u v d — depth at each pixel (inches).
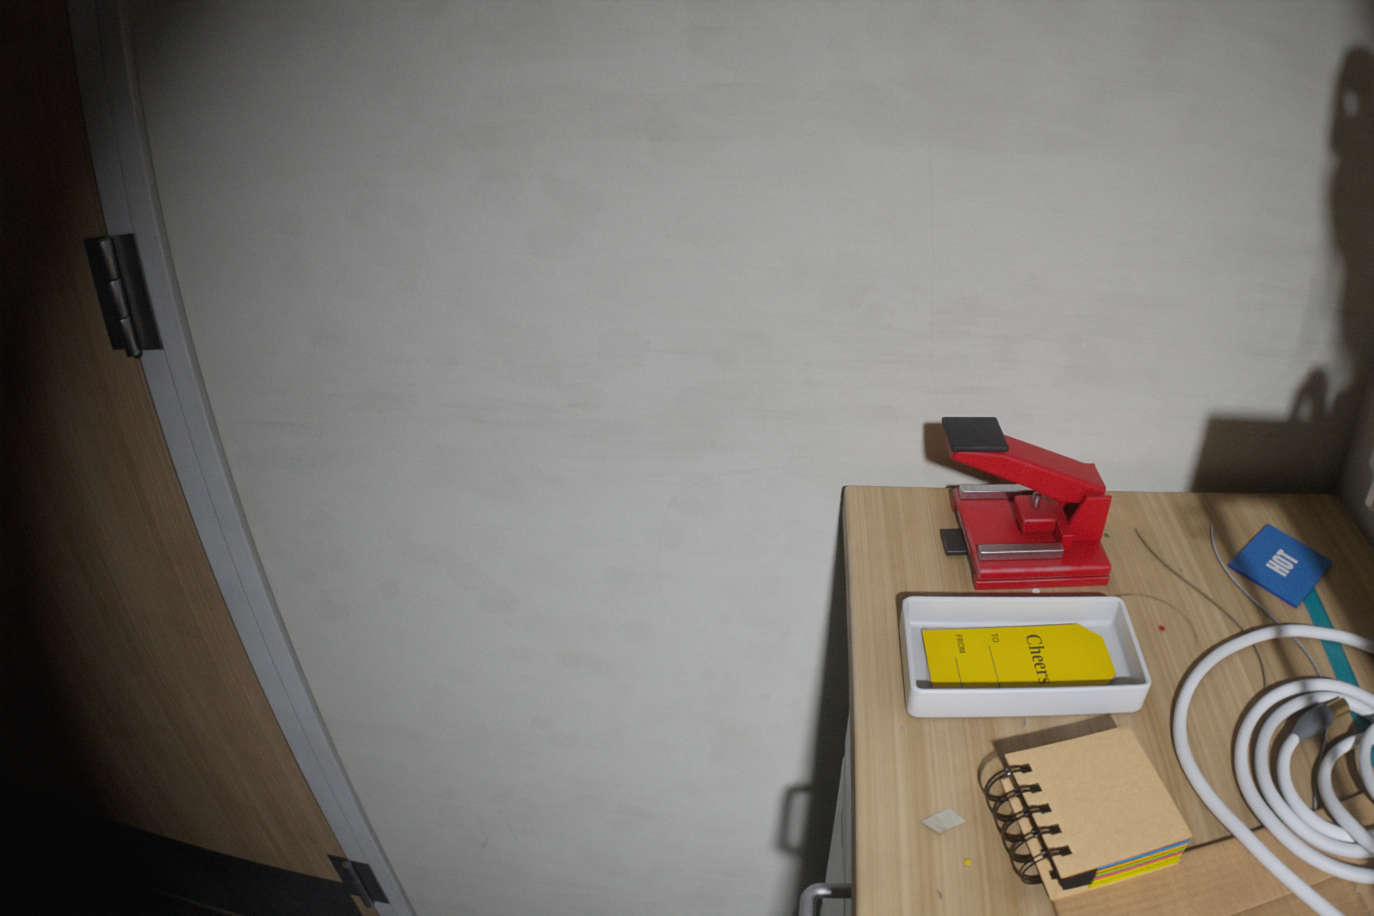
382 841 40.03
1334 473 24.60
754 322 24.36
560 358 25.51
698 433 26.31
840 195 22.31
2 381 27.75
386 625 31.84
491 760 35.26
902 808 16.49
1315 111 19.13
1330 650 18.58
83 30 20.68
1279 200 20.59
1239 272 21.84
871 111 21.10
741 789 34.52
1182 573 21.63
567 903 40.90
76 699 37.67
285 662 33.08
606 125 21.97
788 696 31.48
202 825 41.88
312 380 26.72
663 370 25.38
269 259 24.71
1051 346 23.73
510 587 30.13
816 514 27.34
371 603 31.34
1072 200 21.58
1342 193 20.11
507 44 21.06
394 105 22.08
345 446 27.87
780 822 35.49
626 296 24.35
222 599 31.86
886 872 15.27
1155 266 22.14
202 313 25.86
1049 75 20.01
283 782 37.92
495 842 38.60
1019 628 20.06
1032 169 21.32
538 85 21.56
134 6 20.76
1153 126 20.23
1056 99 20.30
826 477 26.64
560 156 22.49
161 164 23.34
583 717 33.16
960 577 22.15
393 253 24.30
